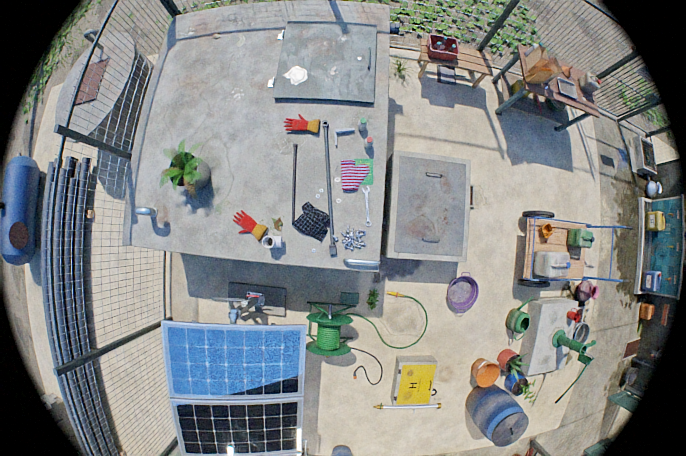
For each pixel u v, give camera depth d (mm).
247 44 2125
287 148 2101
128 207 2092
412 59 3096
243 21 2133
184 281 3033
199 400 2046
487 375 2910
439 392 3000
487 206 3053
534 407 2986
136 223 2089
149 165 2100
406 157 2618
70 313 2645
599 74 2280
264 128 2105
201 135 2105
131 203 2093
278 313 2966
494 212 3051
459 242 2599
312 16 2132
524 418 2195
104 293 3027
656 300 2759
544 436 2968
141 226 2088
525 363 2811
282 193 2093
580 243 2468
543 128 3078
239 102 2111
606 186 3061
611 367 2990
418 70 3092
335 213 2090
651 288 2667
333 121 2106
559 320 2720
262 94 2113
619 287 3024
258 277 3035
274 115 2108
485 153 3068
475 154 3067
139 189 2096
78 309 2771
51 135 3088
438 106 3081
